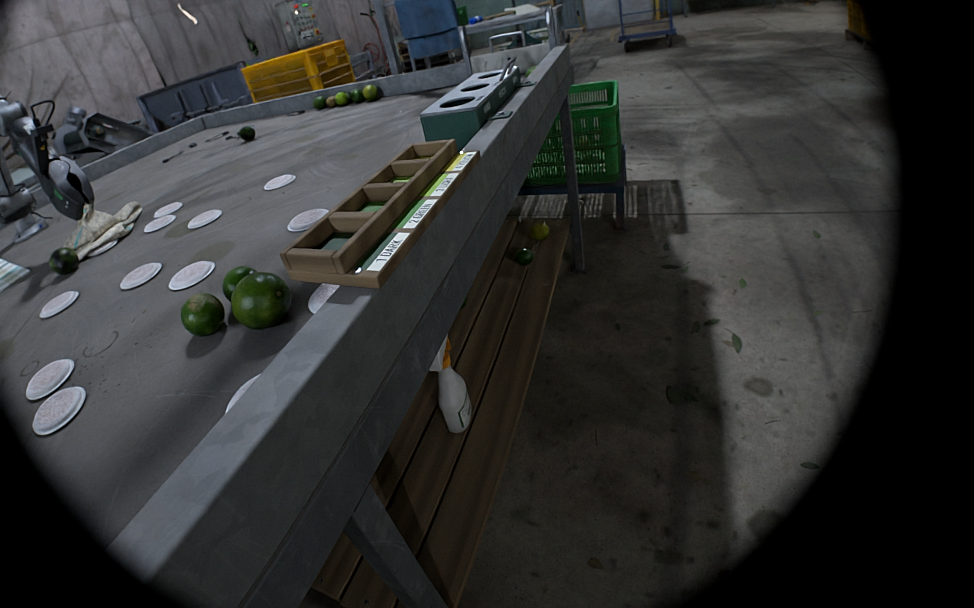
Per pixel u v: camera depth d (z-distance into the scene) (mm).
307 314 436
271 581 215
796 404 835
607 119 1495
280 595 219
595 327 1238
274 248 602
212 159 1324
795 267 1210
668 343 1111
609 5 7049
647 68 3923
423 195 434
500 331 1044
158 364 413
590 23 7336
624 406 981
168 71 4161
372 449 312
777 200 1546
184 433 321
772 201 1550
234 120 1985
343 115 1437
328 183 810
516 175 686
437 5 1359
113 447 317
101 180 1590
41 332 534
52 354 474
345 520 279
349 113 1444
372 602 565
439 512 680
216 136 1709
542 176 1798
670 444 862
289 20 5230
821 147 1810
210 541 184
